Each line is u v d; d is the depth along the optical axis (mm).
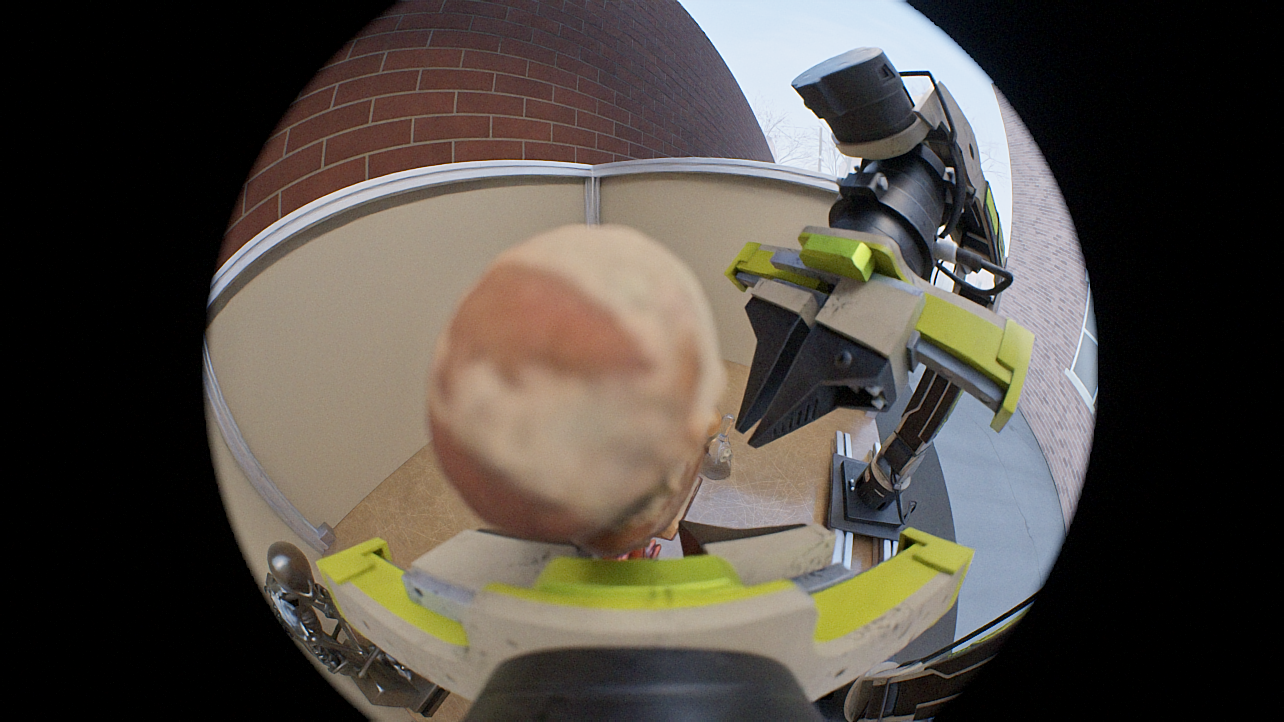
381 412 405
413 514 371
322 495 240
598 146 792
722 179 617
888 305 73
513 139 515
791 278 133
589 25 408
